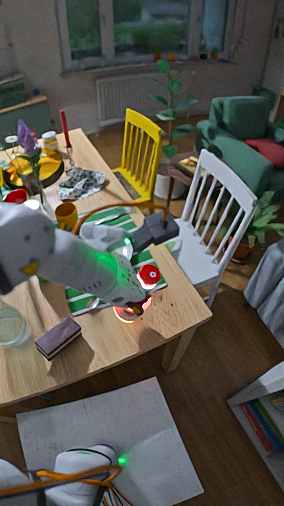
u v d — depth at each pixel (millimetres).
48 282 770
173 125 3251
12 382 559
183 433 1040
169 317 695
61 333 605
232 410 1098
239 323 1436
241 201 918
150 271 500
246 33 2760
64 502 243
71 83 2479
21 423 587
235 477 867
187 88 3020
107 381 1226
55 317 692
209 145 1940
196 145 2106
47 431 579
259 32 2800
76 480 185
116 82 2594
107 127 3091
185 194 2235
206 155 1047
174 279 779
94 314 701
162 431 592
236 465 908
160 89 2887
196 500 806
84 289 353
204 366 1274
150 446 563
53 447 550
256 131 1973
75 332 619
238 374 1232
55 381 571
